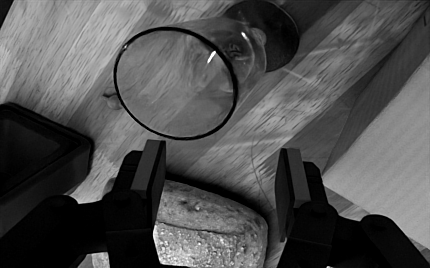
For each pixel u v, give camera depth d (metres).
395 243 0.127
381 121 0.207
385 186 0.221
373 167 0.219
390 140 0.209
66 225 0.131
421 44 0.212
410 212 0.222
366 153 0.217
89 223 0.137
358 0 0.314
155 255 0.113
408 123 0.202
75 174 0.464
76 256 0.142
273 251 0.452
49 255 0.141
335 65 0.344
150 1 0.378
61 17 0.420
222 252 0.383
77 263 0.142
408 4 0.300
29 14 0.434
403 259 0.121
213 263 0.384
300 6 0.333
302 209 0.141
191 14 0.370
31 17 0.434
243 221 0.394
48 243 0.123
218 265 0.385
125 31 0.401
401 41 0.315
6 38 0.460
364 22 0.320
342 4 0.320
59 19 0.422
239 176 0.426
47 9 0.422
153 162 0.163
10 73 0.481
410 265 0.118
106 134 0.465
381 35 0.319
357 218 0.398
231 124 0.404
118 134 0.458
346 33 0.329
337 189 0.232
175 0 0.369
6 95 0.499
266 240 0.417
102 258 0.421
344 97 0.353
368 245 0.130
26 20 0.439
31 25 0.439
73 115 0.471
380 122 0.207
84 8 0.406
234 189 0.435
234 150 0.415
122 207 0.137
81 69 0.439
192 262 0.383
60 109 0.474
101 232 0.139
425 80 0.190
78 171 0.467
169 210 0.400
